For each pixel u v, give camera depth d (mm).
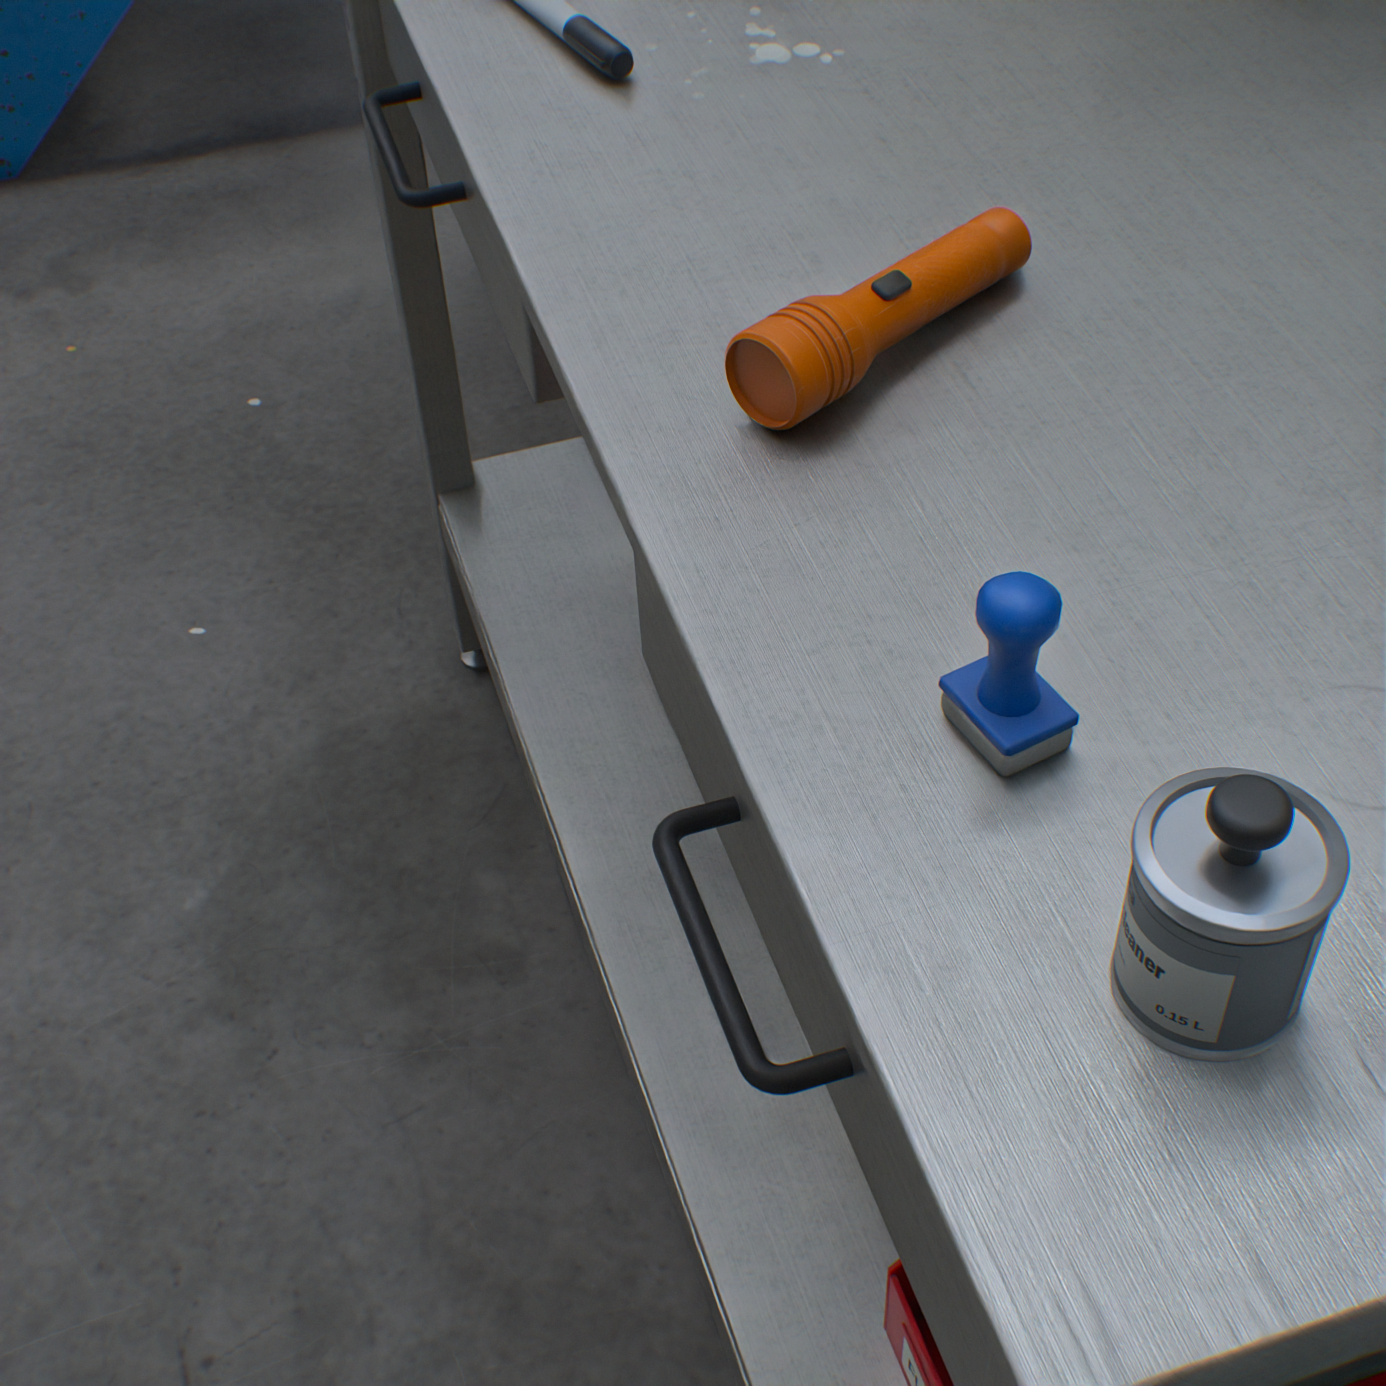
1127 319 838
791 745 672
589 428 801
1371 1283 524
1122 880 625
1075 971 601
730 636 711
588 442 806
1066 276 862
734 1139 1293
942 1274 692
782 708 684
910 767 663
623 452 788
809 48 1017
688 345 837
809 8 1051
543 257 890
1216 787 538
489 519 1746
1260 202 899
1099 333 831
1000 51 1009
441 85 1008
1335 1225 537
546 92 998
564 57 1023
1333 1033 581
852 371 783
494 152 958
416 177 1543
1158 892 537
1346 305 839
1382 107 956
